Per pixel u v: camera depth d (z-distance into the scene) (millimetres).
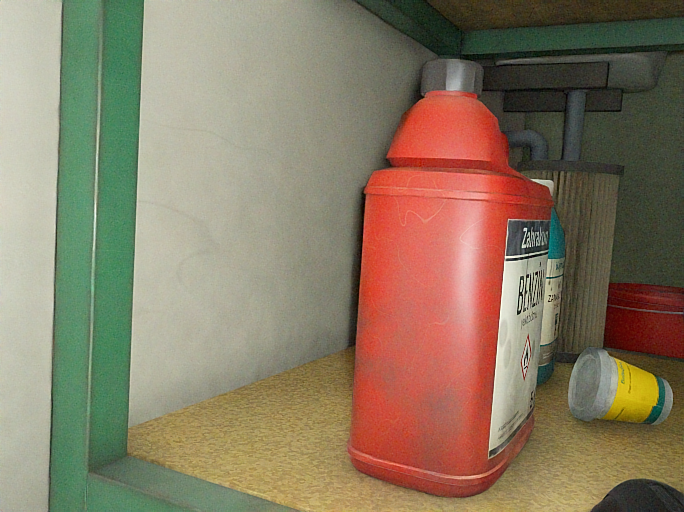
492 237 445
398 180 464
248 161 748
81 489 481
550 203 550
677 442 617
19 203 498
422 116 466
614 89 1555
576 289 917
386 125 1067
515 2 942
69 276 477
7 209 490
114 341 489
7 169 487
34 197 509
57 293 484
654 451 589
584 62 1302
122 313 494
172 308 659
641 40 983
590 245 917
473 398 452
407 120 474
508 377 480
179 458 507
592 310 932
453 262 447
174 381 672
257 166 764
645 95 1761
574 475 523
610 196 922
